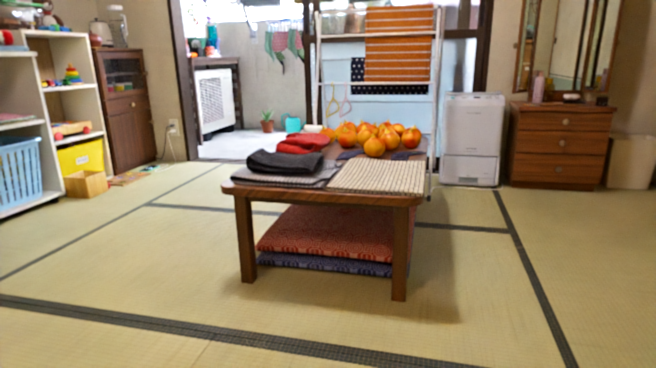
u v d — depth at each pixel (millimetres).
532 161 2161
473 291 1293
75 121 2545
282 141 1552
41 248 1667
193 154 3064
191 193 2308
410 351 1038
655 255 1490
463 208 1986
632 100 2224
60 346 1088
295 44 3764
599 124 2033
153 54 2851
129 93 2735
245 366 1001
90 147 2485
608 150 2210
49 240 1740
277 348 1060
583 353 1017
